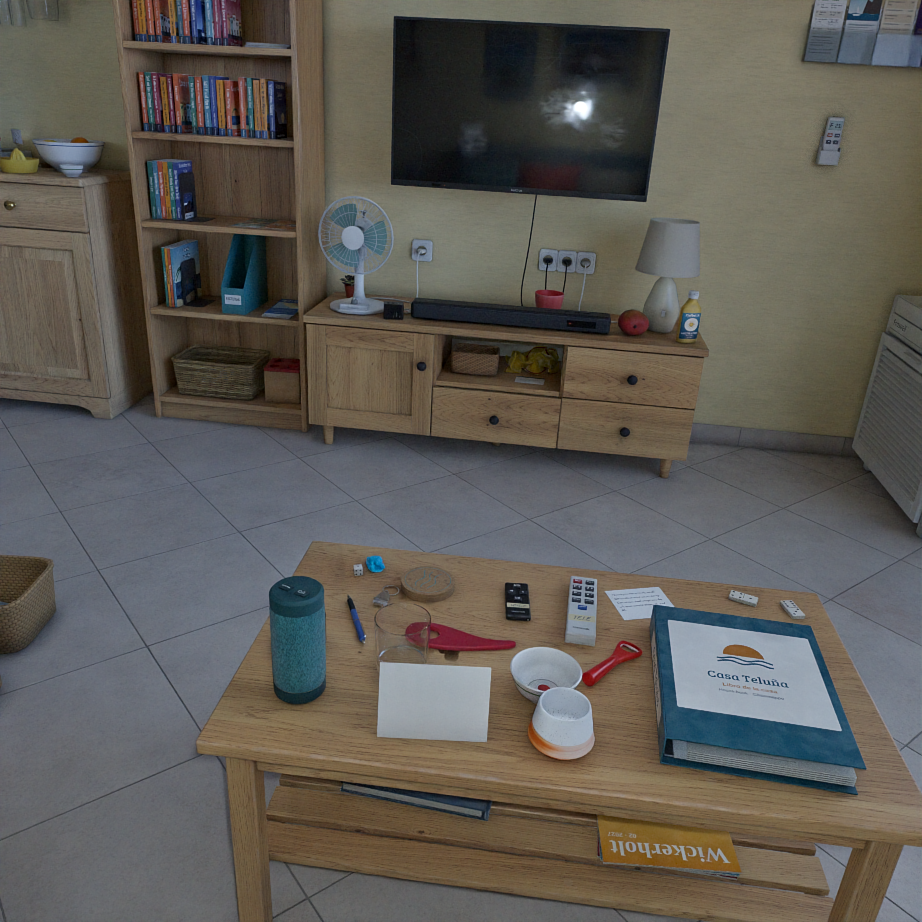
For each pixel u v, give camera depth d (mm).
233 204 3142
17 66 3068
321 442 3084
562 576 1488
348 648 1260
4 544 2288
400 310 2837
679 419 2806
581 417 2851
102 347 3074
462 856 1241
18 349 3118
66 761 1569
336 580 1436
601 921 1318
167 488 2661
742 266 3005
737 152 2856
